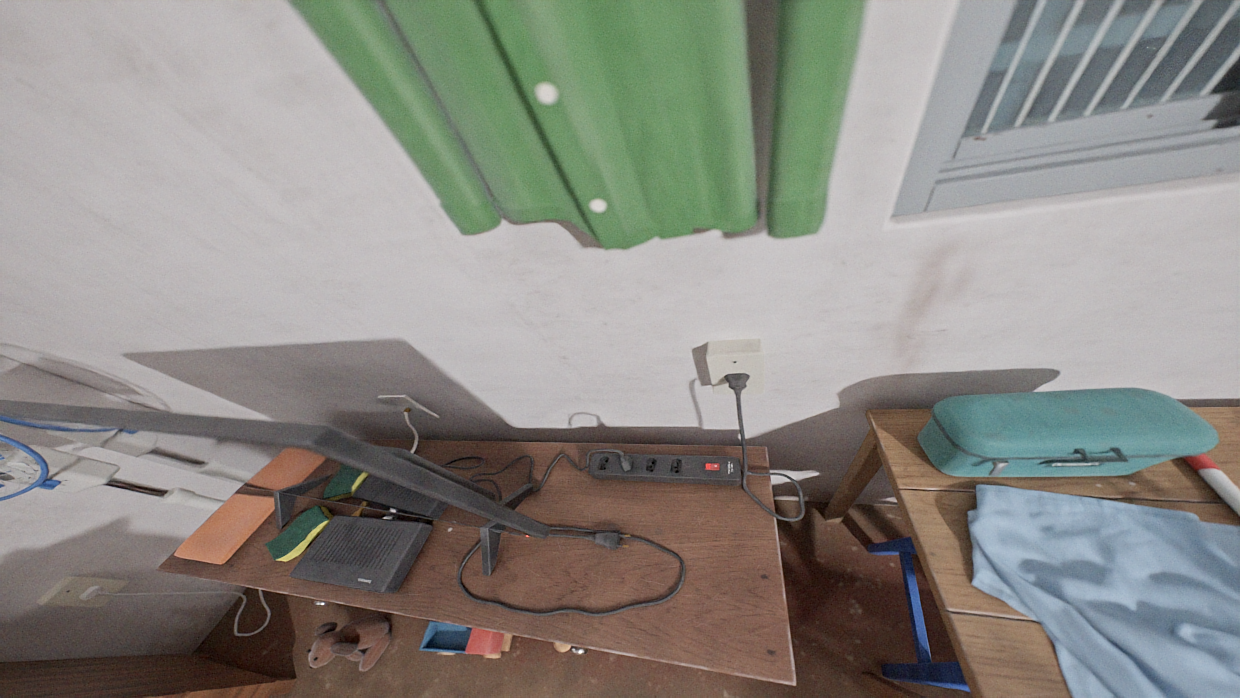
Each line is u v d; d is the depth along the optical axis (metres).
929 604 0.889
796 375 0.581
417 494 0.398
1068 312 0.415
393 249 0.458
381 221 0.424
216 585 1.247
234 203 0.427
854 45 0.210
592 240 0.411
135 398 1.079
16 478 0.744
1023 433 0.401
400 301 0.544
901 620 0.878
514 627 0.546
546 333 0.567
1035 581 0.387
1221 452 0.447
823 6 0.197
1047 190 0.329
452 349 0.639
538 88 0.230
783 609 0.494
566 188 0.305
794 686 0.831
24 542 0.926
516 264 0.455
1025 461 0.424
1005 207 0.337
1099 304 0.401
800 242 0.381
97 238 0.507
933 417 0.469
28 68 0.327
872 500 1.055
